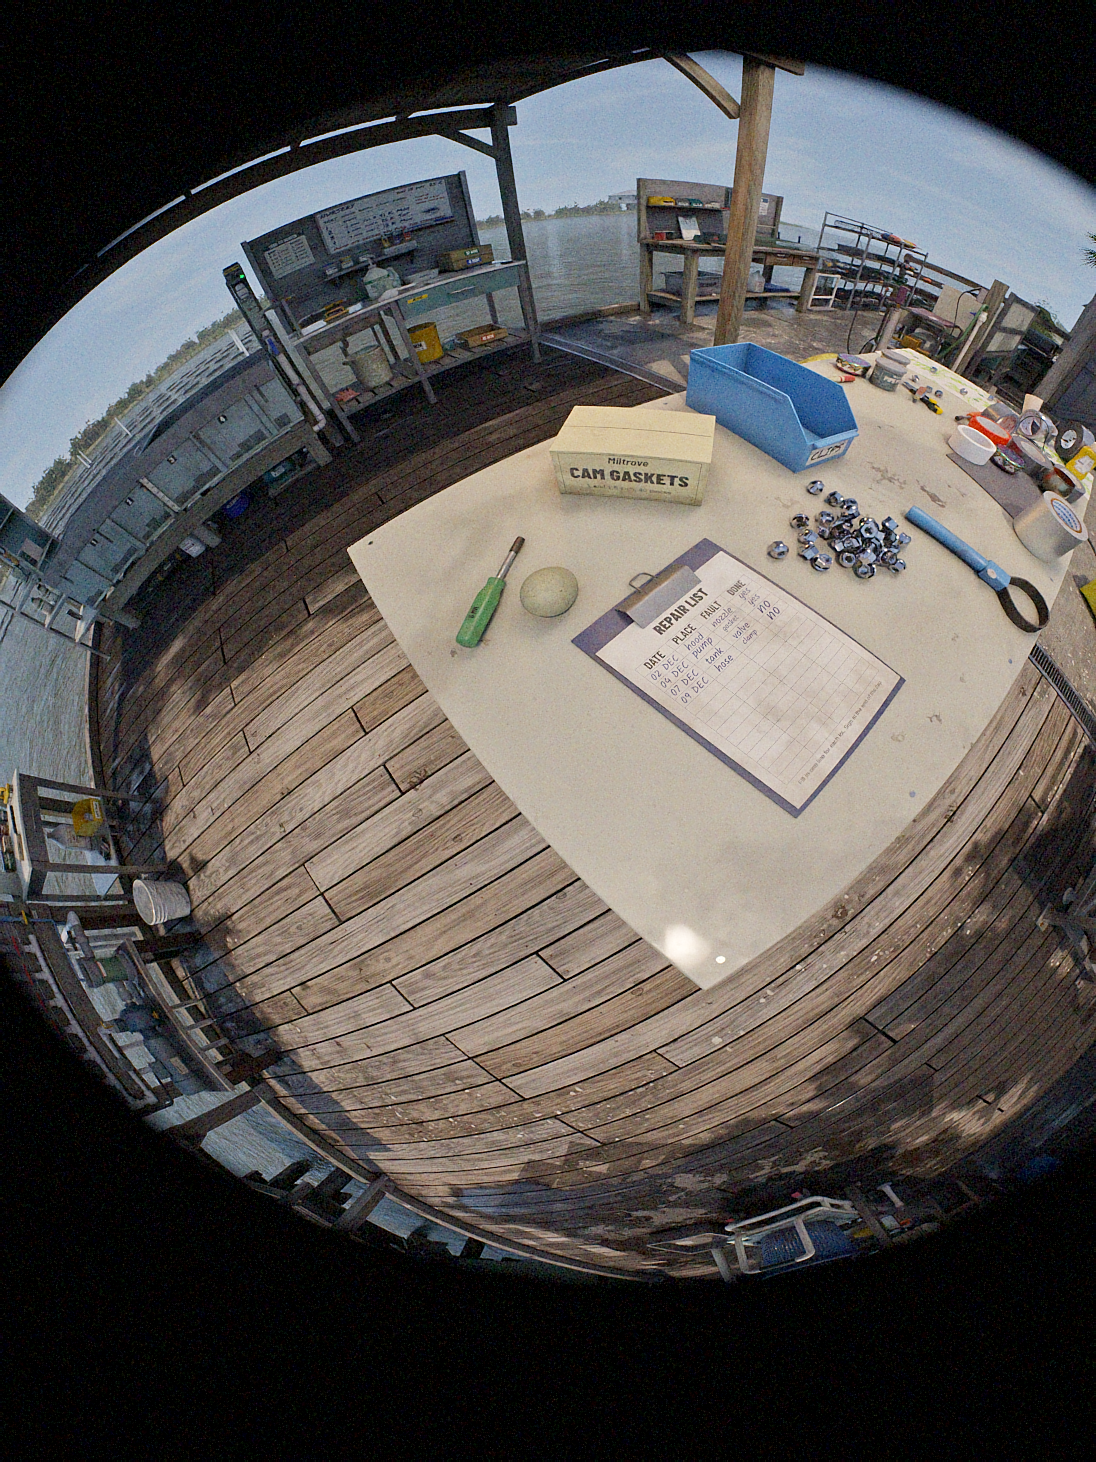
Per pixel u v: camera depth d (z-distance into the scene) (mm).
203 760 1187
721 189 1432
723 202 1606
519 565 490
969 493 567
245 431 1281
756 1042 847
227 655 1381
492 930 1028
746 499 532
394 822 1146
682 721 412
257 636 1414
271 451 1512
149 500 1071
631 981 962
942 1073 652
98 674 1345
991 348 1441
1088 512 1828
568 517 519
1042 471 583
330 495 1738
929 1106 558
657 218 1685
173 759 1176
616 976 969
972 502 557
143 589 1597
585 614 462
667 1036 872
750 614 456
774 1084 753
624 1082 784
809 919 1028
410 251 1158
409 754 1235
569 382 2068
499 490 543
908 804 375
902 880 1056
